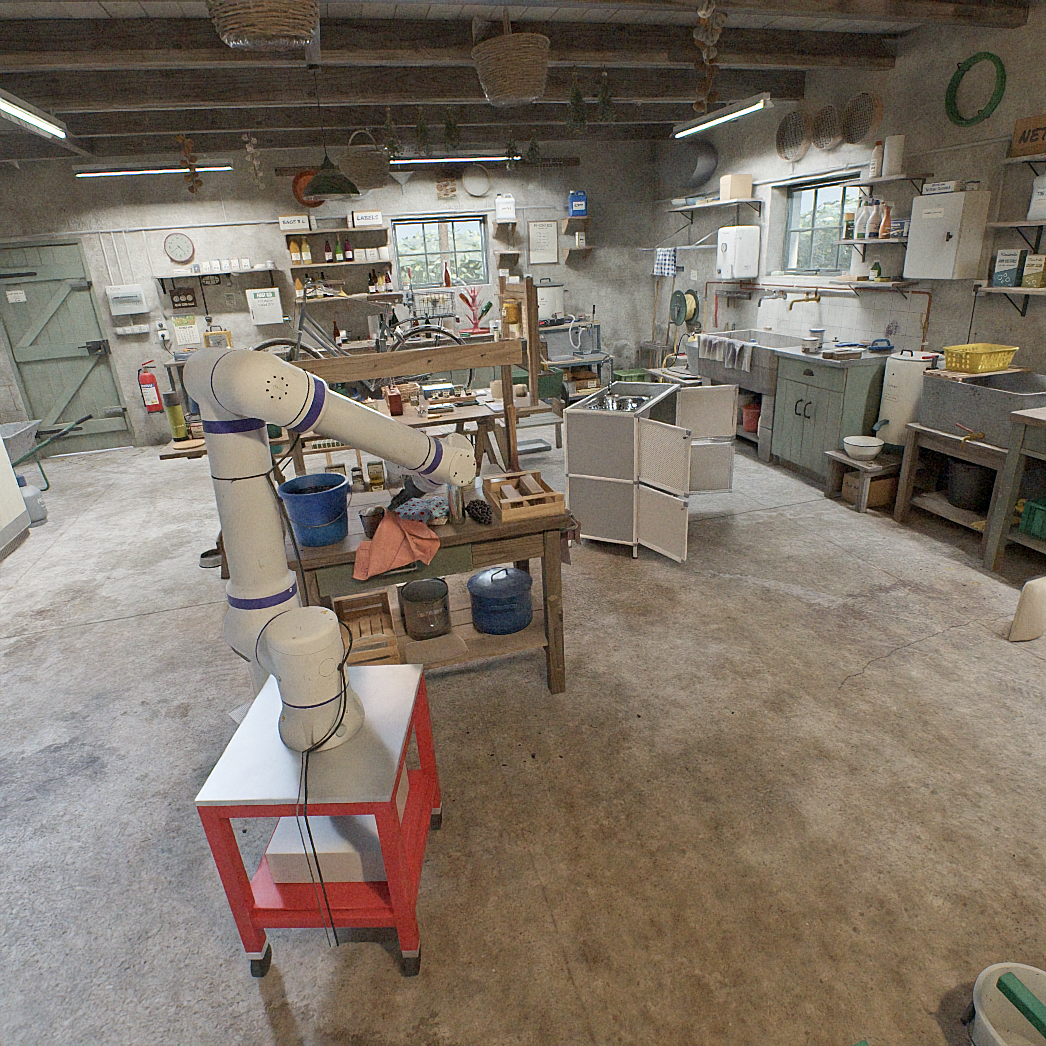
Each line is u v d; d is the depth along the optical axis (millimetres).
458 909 1707
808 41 3782
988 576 3160
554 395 5269
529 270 7039
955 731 2197
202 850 1926
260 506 1445
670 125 6239
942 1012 1397
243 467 1401
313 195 3291
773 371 4679
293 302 6533
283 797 1350
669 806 1984
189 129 4551
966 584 3103
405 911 1467
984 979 1281
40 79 3582
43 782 2223
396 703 1620
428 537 2100
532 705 2471
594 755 2207
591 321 7137
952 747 2130
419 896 1749
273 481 1478
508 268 6974
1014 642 2645
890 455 4029
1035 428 2881
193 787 2169
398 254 6780
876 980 1471
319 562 2047
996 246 3542
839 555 3468
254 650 1493
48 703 2647
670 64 3666
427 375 5025
